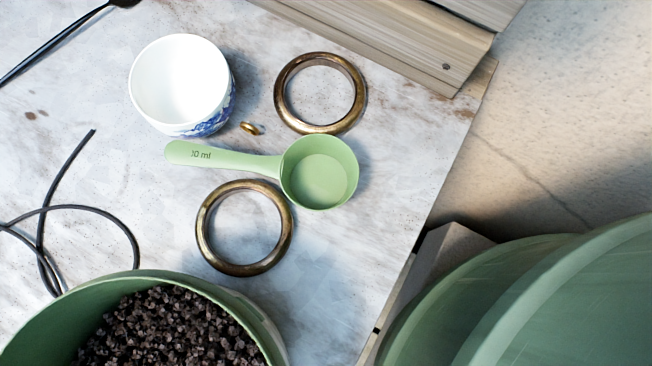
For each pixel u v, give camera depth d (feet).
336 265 1.230
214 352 0.993
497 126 1.888
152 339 1.063
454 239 2.754
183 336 1.080
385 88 1.339
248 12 1.388
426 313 1.714
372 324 1.197
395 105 1.328
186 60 1.292
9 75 1.310
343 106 1.325
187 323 1.058
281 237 1.193
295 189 1.257
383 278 1.223
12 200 1.254
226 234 1.242
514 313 1.006
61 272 1.214
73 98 1.323
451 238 2.755
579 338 0.761
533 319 0.957
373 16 1.137
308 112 1.321
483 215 3.083
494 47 1.437
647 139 1.465
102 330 1.006
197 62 1.298
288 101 1.328
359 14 1.159
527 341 0.905
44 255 1.223
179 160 1.136
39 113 1.311
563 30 1.225
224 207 1.258
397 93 1.336
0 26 1.369
